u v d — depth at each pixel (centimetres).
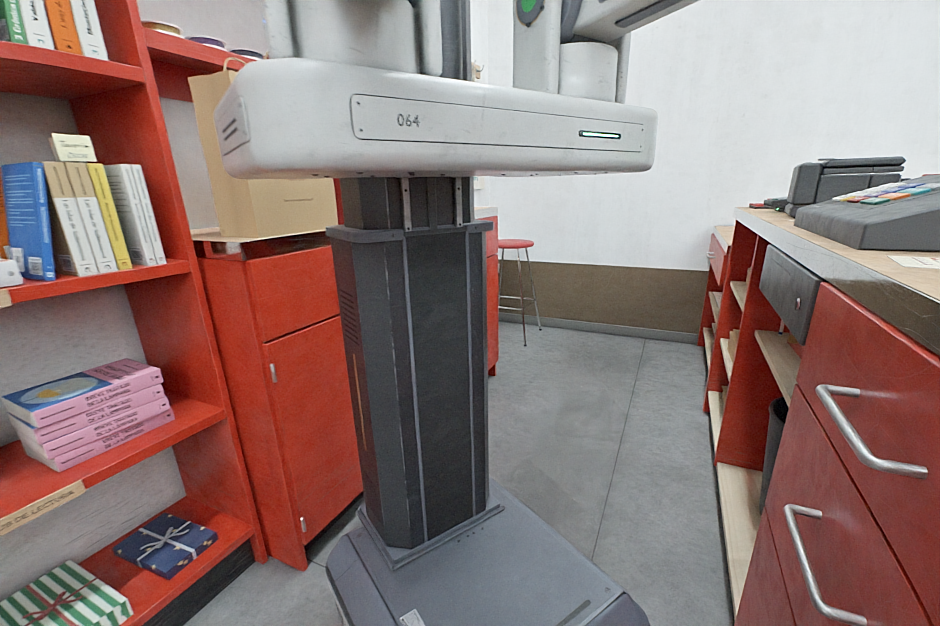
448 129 42.9
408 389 76.6
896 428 35.8
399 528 85.8
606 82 58.9
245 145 38.8
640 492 142.1
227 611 104.6
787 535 58.0
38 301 90.5
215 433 106.8
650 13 52.5
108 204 77.0
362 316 71.7
